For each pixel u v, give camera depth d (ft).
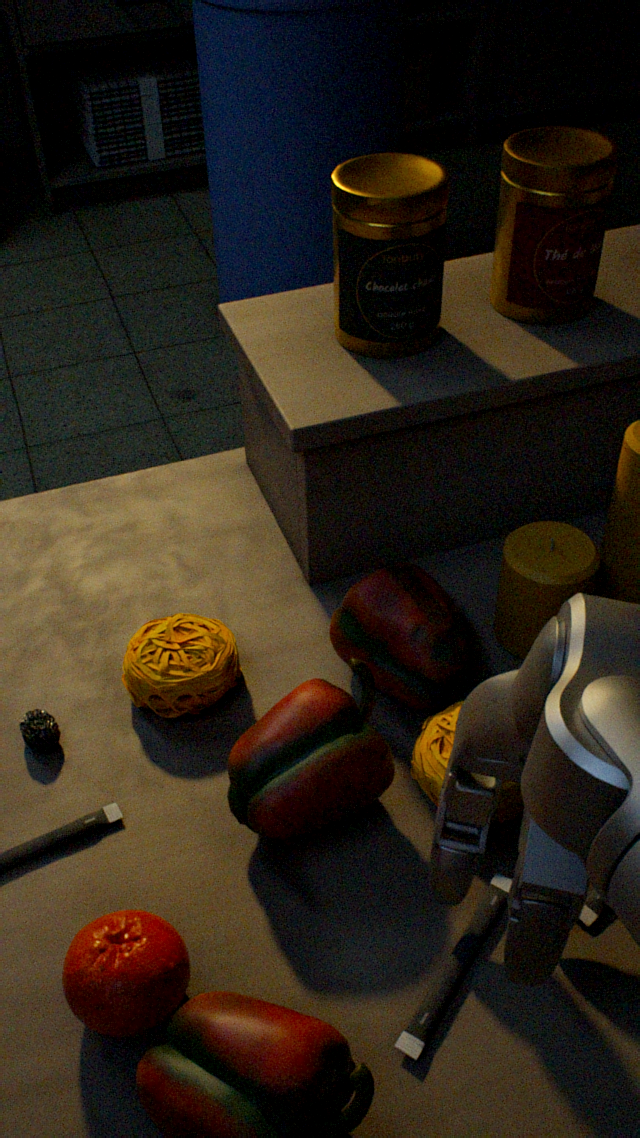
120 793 1.988
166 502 2.658
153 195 10.426
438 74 11.427
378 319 2.205
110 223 9.953
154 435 7.269
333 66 6.795
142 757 2.051
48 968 1.729
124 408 7.537
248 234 7.667
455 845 1.703
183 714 2.131
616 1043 1.611
